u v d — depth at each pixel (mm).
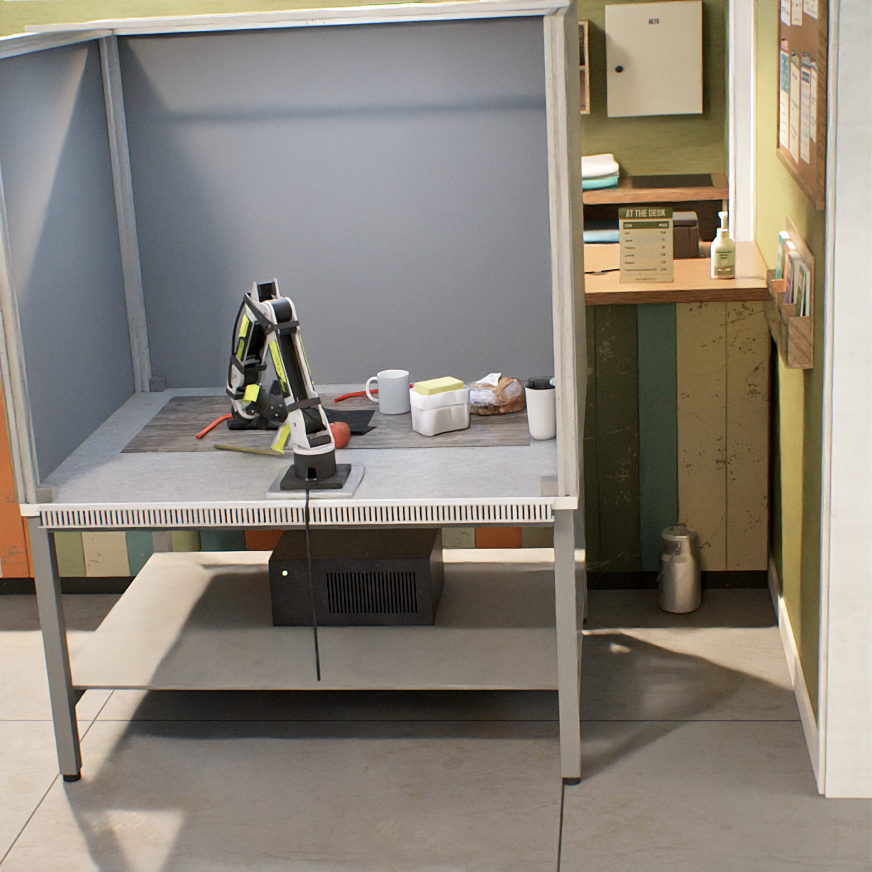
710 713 4161
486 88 4384
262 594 4454
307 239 4553
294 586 4201
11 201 3765
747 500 4846
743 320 4695
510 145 4421
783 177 4406
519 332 4565
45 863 3632
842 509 3536
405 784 3891
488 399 4268
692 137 6791
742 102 6181
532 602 4305
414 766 3973
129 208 4539
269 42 4410
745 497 4844
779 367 4619
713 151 6799
